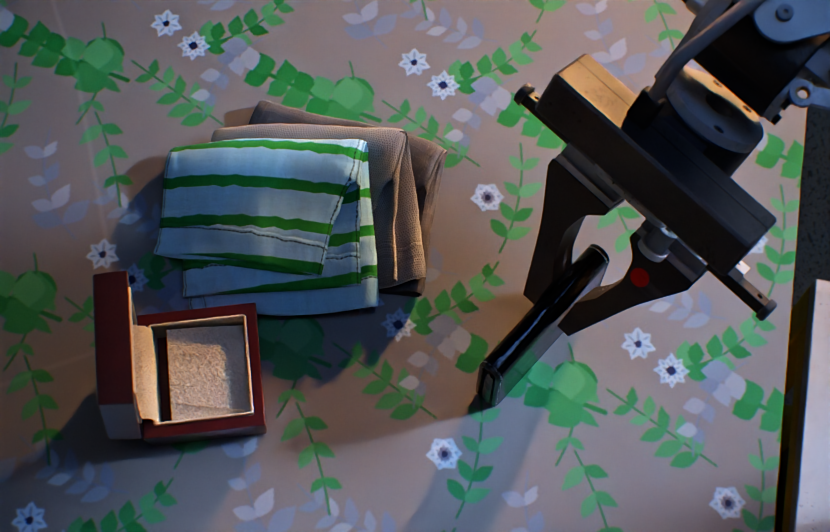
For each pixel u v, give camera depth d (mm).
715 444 810
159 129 883
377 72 899
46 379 822
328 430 812
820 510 1090
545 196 758
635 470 804
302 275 829
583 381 824
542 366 827
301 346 830
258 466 804
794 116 890
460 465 805
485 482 801
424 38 909
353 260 828
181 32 909
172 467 803
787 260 853
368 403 818
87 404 816
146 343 797
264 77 897
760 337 835
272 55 903
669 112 691
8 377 822
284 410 816
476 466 804
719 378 825
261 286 828
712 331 836
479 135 883
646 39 910
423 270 832
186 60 901
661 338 834
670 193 651
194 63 901
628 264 851
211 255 834
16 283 844
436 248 854
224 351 808
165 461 804
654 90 643
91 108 888
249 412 789
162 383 817
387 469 803
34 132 882
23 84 894
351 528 791
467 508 795
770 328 837
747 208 652
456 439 810
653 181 654
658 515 795
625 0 920
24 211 861
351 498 797
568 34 911
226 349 809
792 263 852
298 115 873
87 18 912
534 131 884
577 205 749
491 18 915
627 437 811
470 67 901
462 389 821
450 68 901
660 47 908
